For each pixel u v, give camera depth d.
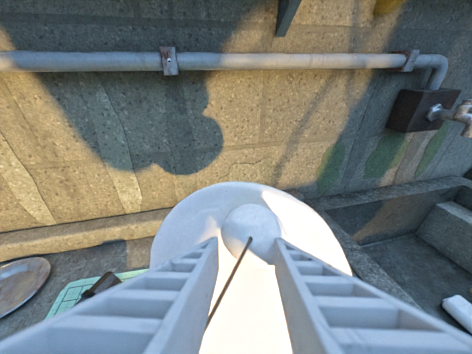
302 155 0.530
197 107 0.401
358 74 0.448
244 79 0.395
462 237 0.653
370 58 0.390
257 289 0.118
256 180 0.535
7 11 0.274
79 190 0.432
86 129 0.374
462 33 0.458
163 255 0.133
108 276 0.347
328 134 0.515
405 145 0.605
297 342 0.052
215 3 0.324
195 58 0.319
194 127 0.421
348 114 0.498
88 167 0.411
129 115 0.379
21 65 0.274
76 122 0.364
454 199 0.721
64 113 0.352
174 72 0.319
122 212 0.488
